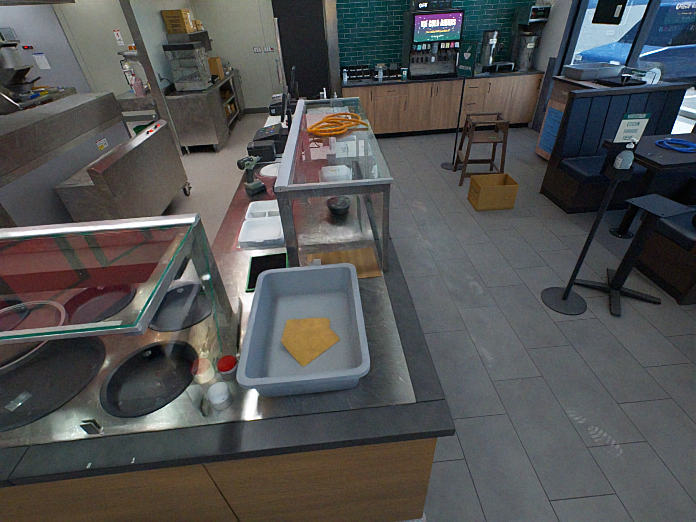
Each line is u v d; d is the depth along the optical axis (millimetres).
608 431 1778
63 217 3190
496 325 2387
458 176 4469
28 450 966
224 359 1107
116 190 2851
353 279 1302
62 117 3277
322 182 1279
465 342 2280
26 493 1018
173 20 5369
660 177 3298
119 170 2917
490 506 1538
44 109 3397
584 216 3508
